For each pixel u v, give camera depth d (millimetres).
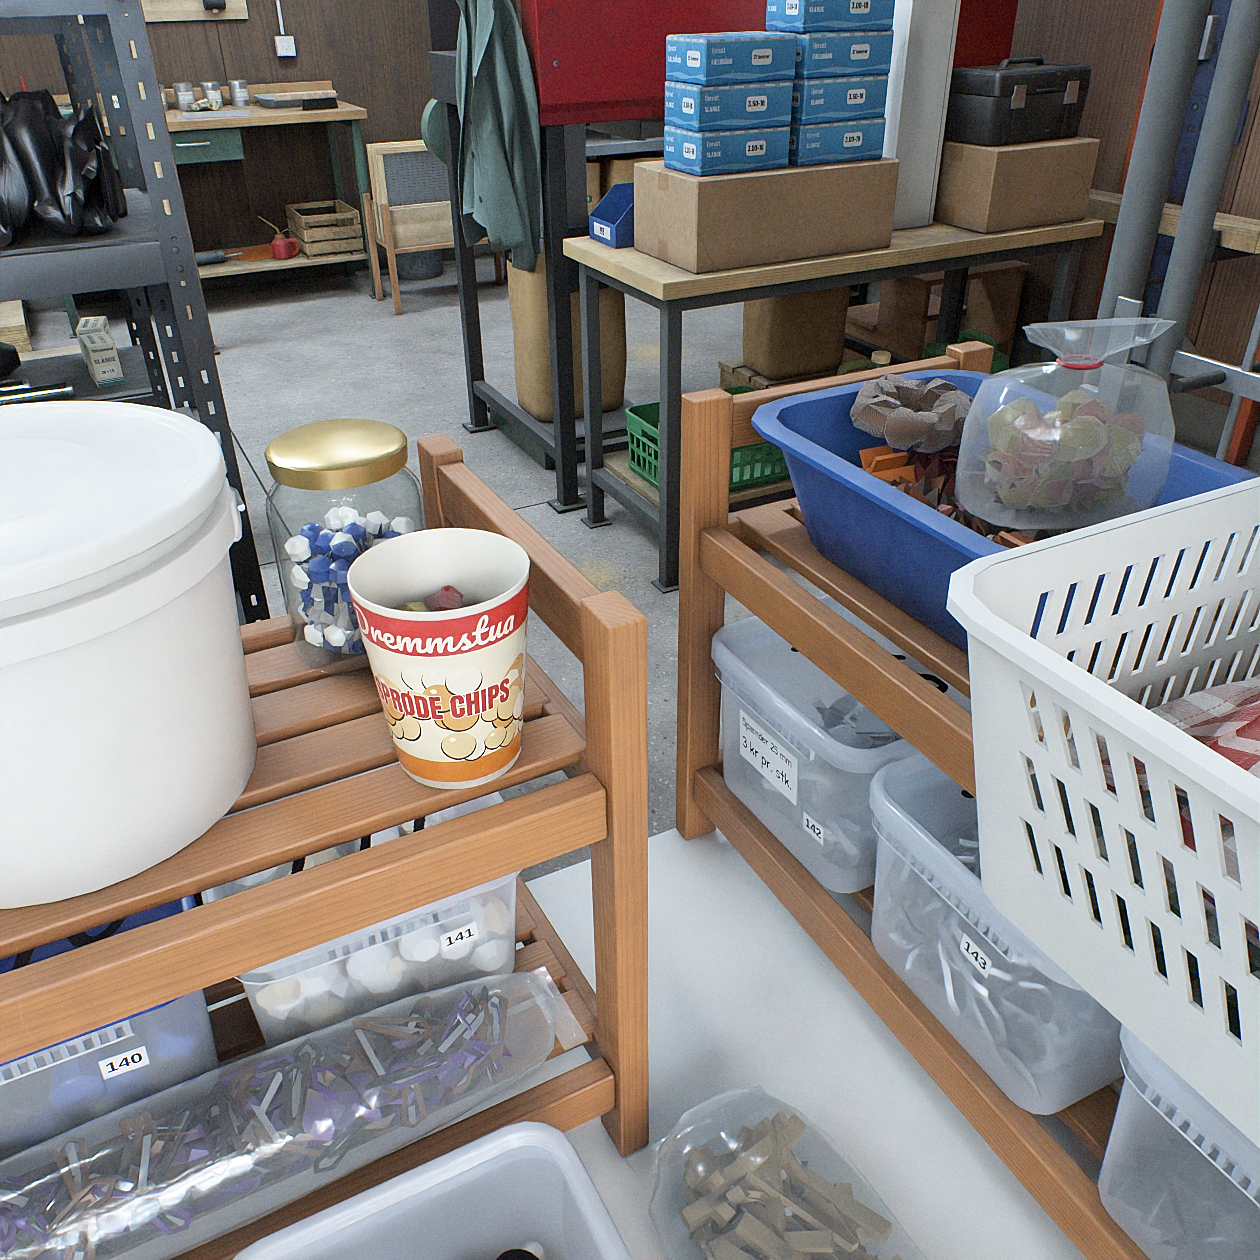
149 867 511
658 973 847
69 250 1239
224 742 531
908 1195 691
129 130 1546
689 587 841
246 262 5294
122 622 441
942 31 2642
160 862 516
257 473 3552
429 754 544
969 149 2760
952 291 3399
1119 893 400
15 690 431
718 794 907
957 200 2838
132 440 526
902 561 673
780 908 904
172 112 5013
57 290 1251
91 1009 468
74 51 2202
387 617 496
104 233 1293
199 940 479
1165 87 1016
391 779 567
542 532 3151
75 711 450
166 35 5074
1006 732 426
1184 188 3452
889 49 2463
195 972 486
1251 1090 376
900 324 4041
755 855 866
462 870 535
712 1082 763
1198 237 1033
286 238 5720
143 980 474
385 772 572
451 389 4246
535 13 2577
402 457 612
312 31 5339
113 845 492
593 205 5371
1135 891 392
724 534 807
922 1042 709
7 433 537
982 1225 674
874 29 2423
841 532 726
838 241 2593
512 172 2777
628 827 569
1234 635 537
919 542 644
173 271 1296
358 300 5429
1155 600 498
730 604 2779
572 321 3481
